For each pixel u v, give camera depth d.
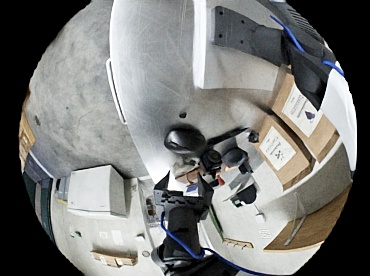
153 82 0.137
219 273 0.052
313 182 0.196
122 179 1.705
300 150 0.195
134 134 0.191
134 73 0.116
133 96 0.140
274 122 0.283
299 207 0.242
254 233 0.554
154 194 0.187
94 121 0.873
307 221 0.130
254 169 0.586
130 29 0.065
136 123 0.177
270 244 0.212
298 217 0.224
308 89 0.054
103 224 1.098
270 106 0.275
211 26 0.080
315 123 0.134
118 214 1.064
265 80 0.172
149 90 0.144
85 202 0.847
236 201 0.566
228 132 0.293
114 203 1.098
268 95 0.234
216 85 0.157
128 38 0.075
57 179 1.017
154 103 0.163
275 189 0.432
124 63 0.099
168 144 0.219
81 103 0.660
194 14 0.070
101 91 0.711
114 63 0.092
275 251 0.139
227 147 0.356
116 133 1.113
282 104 0.239
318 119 0.121
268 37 0.062
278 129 0.272
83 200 0.853
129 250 0.889
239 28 0.077
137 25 0.064
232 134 0.289
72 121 0.704
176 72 0.137
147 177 2.084
